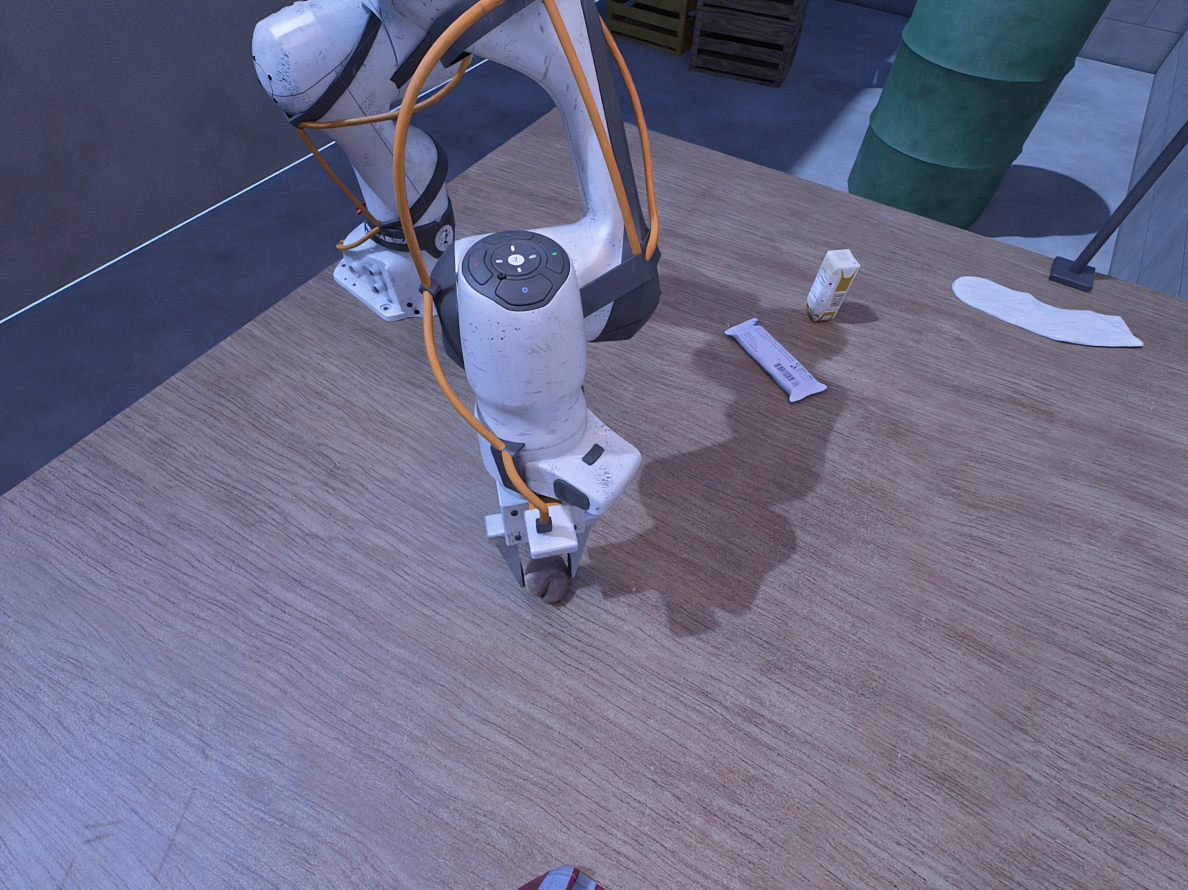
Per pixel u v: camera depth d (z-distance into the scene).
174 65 2.175
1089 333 0.908
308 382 0.831
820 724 0.585
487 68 3.358
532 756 0.563
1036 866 0.521
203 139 2.370
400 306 0.895
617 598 0.656
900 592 0.667
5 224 1.985
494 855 0.517
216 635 0.623
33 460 1.760
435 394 0.823
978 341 0.907
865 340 0.903
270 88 0.631
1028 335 0.917
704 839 0.527
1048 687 0.610
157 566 0.667
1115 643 0.638
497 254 0.383
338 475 0.742
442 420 0.796
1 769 0.548
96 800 0.535
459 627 0.633
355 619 0.636
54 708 0.579
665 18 3.414
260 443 0.768
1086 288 0.976
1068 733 0.584
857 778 0.558
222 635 0.623
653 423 0.801
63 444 1.795
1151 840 0.534
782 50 3.443
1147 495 0.749
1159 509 0.738
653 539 0.699
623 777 0.554
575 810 0.538
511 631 0.632
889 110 2.315
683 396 0.830
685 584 0.667
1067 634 0.643
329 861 0.512
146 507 0.710
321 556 0.678
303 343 0.875
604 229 0.463
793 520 0.718
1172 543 0.710
